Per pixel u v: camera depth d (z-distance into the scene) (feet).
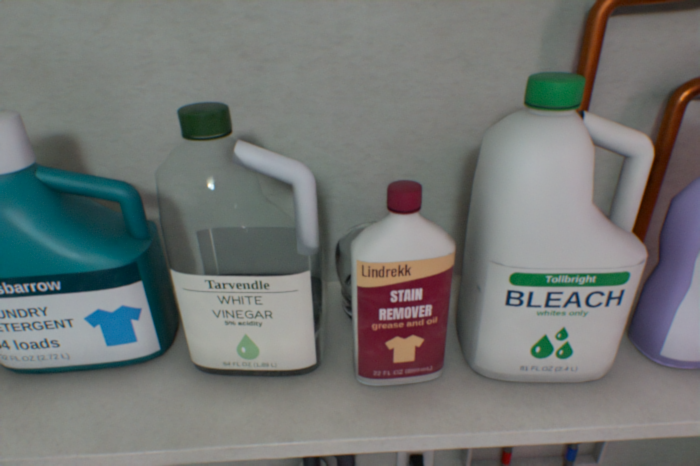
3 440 1.605
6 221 1.559
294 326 1.665
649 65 2.094
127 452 1.549
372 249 1.469
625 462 3.394
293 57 2.028
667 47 2.061
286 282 1.574
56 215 1.639
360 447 1.570
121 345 1.810
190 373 1.834
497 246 1.503
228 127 1.488
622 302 1.550
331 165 2.260
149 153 2.206
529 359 1.665
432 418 1.612
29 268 1.622
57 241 1.609
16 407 1.726
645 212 2.270
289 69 2.050
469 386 1.726
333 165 2.260
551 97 1.371
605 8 1.838
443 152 2.249
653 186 2.207
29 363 1.814
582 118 1.495
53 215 1.629
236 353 1.735
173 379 1.812
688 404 1.623
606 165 2.311
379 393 1.711
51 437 1.609
